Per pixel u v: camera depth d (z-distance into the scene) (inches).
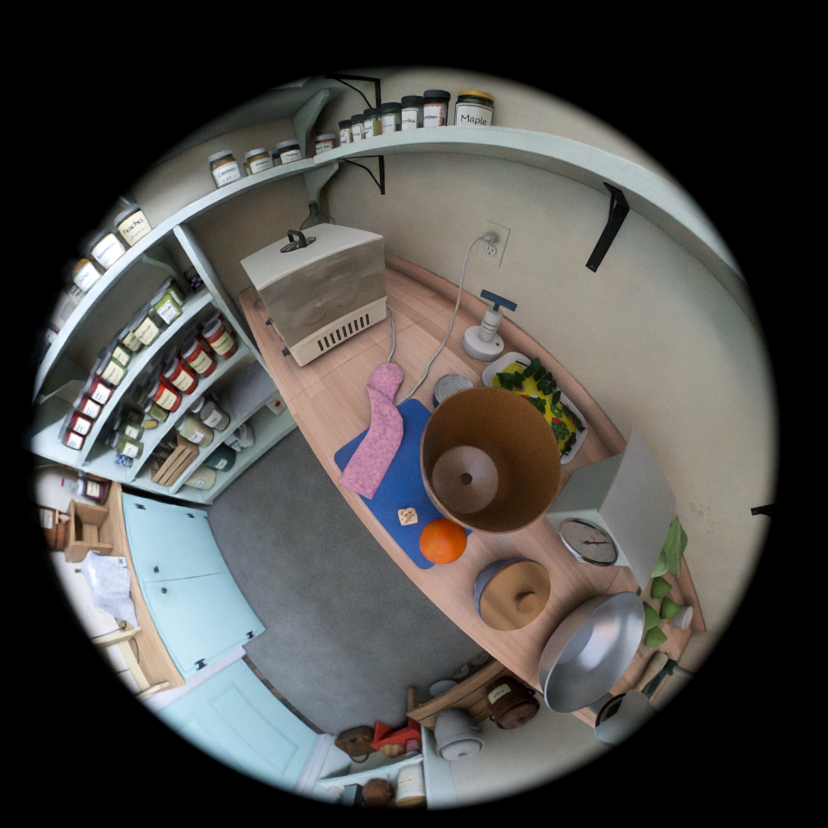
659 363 8.33
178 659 9.31
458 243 16.85
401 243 22.39
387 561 43.89
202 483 40.72
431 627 37.64
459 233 15.68
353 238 12.52
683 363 6.35
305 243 12.14
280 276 10.74
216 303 18.90
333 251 11.67
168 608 14.93
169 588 18.09
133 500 20.62
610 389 14.00
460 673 31.05
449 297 23.50
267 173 8.68
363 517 15.04
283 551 43.66
